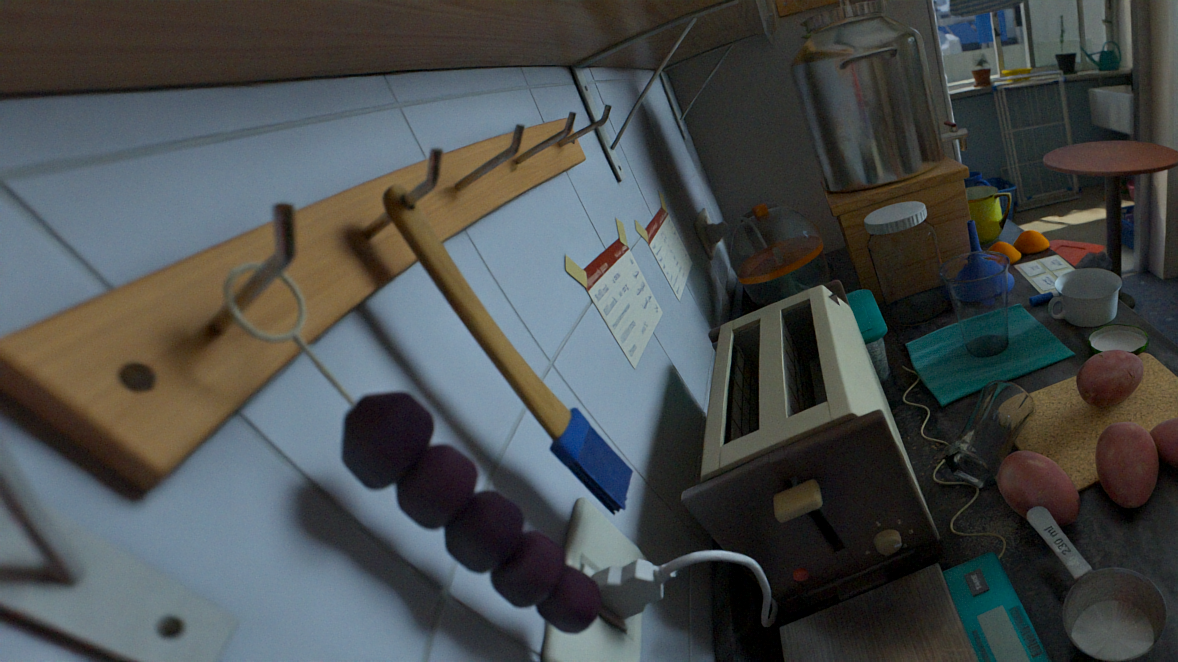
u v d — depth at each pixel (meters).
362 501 0.094
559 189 0.288
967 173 0.753
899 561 0.454
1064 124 3.431
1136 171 1.698
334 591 0.074
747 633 0.393
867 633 0.402
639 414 0.372
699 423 0.509
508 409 0.202
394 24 0.067
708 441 0.342
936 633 0.397
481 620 0.145
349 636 0.075
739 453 0.328
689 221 0.666
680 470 0.424
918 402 0.644
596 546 0.247
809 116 0.645
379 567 0.096
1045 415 0.593
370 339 0.105
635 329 0.401
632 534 0.306
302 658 0.055
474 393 0.175
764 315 0.475
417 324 0.135
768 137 0.851
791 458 0.328
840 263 1.020
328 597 0.071
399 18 0.066
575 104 0.317
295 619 0.056
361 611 0.083
